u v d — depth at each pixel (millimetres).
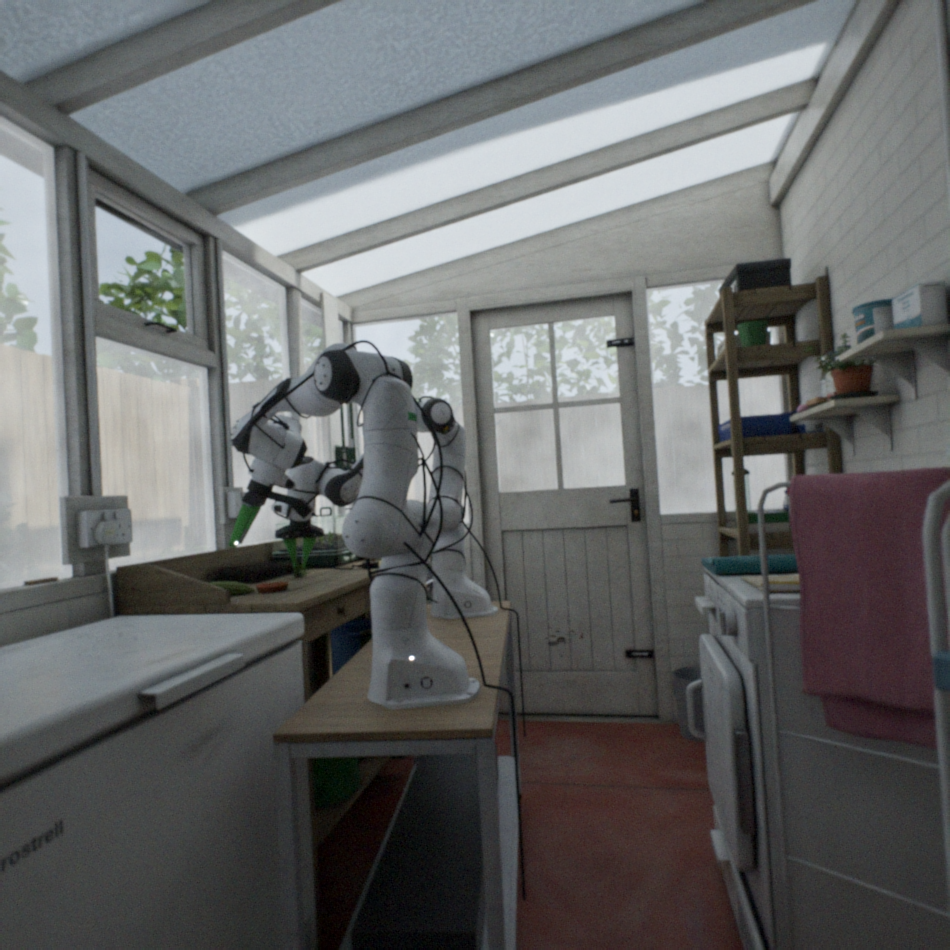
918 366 1688
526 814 2164
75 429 1564
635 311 2967
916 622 1046
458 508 2043
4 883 717
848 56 1917
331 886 1823
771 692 1239
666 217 2971
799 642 1260
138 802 919
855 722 1150
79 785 823
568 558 3079
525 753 2665
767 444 2374
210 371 2139
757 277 2442
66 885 795
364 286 3275
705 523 2888
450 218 2573
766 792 1271
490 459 3154
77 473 1562
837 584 1135
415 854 1510
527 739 2814
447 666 1230
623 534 3024
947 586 546
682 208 2956
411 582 1255
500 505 3141
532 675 3100
